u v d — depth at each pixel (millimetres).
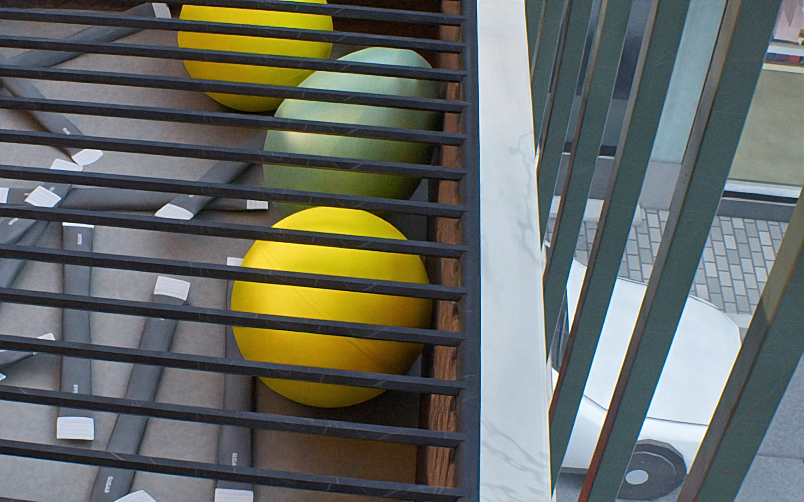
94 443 420
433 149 464
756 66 415
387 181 453
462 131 378
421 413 427
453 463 296
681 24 532
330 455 416
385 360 394
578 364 687
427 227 495
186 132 537
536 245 596
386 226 407
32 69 398
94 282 473
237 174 505
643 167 589
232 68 510
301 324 321
